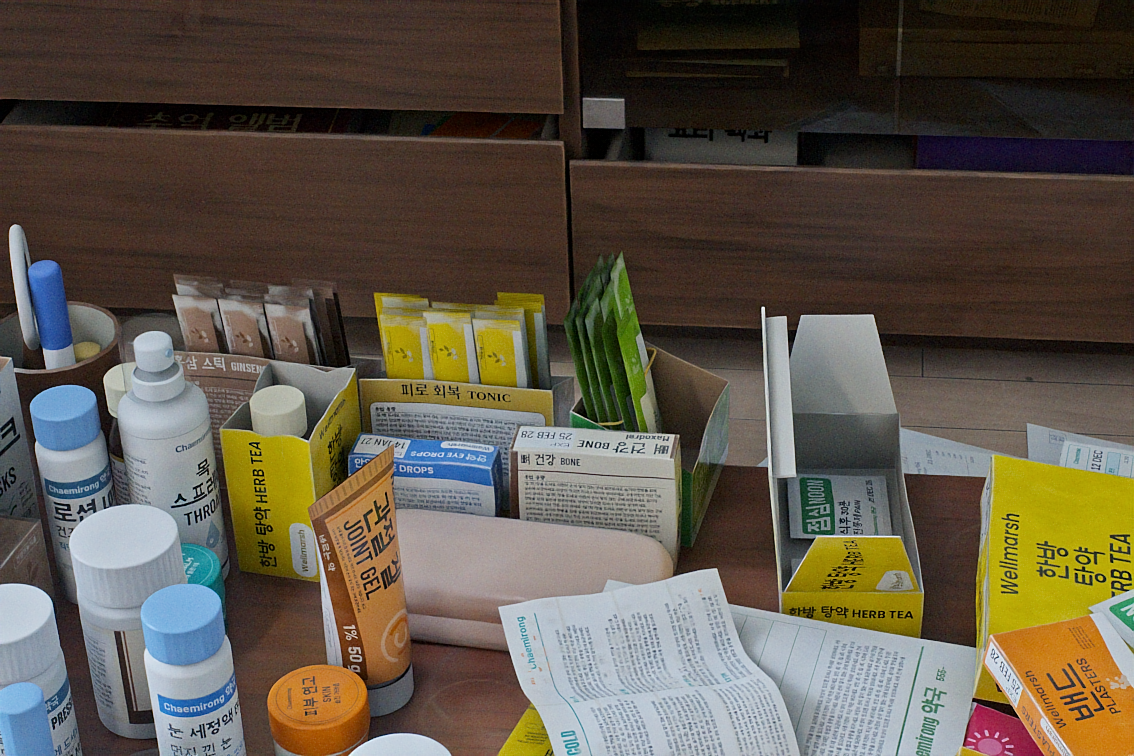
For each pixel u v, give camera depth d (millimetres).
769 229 1878
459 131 2158
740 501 1231
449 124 2171
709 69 1887
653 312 1934
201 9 1840
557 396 1210
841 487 1228
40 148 1920
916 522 1209
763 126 1859
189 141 1898
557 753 986
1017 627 1041
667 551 1172
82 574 1042
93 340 1274
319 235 1929
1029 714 982
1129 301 1871
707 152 2052
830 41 1959
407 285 1944
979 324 1900
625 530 1170
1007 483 1131
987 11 1885
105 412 1237
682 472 1174
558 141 1856
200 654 985
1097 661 997
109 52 1871
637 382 1168
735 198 1867
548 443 1158
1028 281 1873
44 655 1013
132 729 1081
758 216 1873
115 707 1076
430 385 1194
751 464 1832
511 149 1863
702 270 1906
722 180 1860
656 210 1882
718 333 1989
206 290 1193
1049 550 1090
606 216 1891
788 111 1849
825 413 1234
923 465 1693
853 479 1236
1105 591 1068
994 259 1866
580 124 1873
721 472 1254
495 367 1181
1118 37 1851
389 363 1192
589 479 1157
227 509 1240
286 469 1152
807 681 1046
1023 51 1865
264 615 1161
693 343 1989
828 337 1226
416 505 1182
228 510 1239
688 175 1862
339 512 1038
